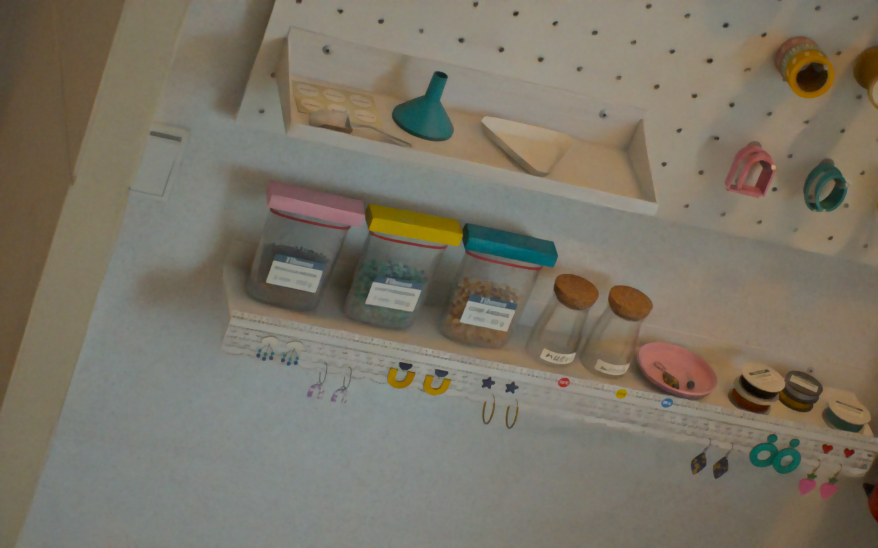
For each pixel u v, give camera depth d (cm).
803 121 253.0
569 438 271.7
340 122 232.6
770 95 247.8
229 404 262.9
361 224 245.4
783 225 256.7
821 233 257.9
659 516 279.6
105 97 151.9
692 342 266.4
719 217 255.1
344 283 256.1
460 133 240.2
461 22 238.5
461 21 238.4
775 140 250.8
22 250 166.8
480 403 254.7
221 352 259.1
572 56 242.2
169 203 248.2
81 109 155.6
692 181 252.2
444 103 242.9
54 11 172.7
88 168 154.5
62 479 265.4
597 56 242.6
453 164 233.0
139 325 255.8
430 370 251.5
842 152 252.7
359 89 240.8
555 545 279.9
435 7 237.2
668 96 246.2
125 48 150.2
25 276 163.9
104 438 263.2
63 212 156.0
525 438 270.8
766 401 261.8
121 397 260.5
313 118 231.8
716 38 243.3
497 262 250.6
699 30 242.5
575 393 255.8
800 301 265.6
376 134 234.4
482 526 276.9
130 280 252.6
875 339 269.8
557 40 241.0
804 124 250.3
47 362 162.2
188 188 247.5
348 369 250.1
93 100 152.3
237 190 248.4
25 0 185.3
